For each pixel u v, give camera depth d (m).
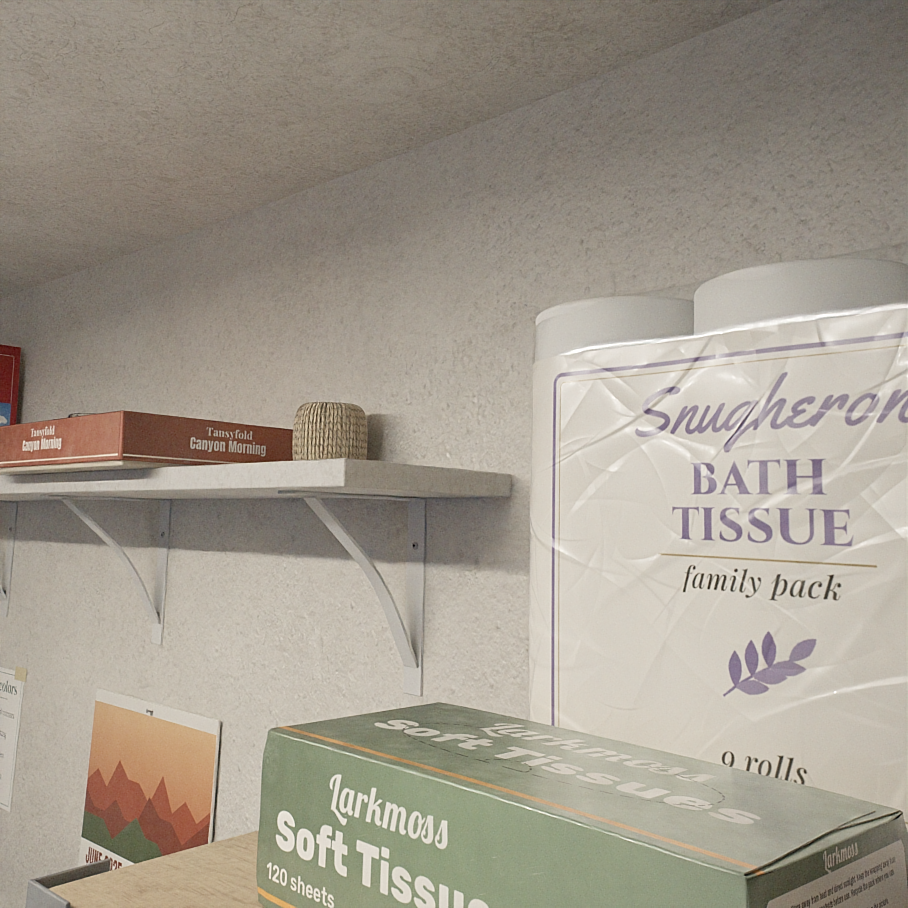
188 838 1.154
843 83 0.687
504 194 0.901
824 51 0.699
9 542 1.619
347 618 1.004
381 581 0.892
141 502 1.334
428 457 0.940
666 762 0.400
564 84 0.852
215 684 1.164
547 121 0.872
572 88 0.856
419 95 0.878
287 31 0.777
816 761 0.444
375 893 0.375
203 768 1.149
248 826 1.089
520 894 0.327
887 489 0.434
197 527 1.227
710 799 0.349
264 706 1.091
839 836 0.320
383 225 1.022
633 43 0.783
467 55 0.805
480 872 0.340
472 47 0.792
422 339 0.962
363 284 1.036
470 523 0.892
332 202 1.088
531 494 0.588
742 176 0.732
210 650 1.179
